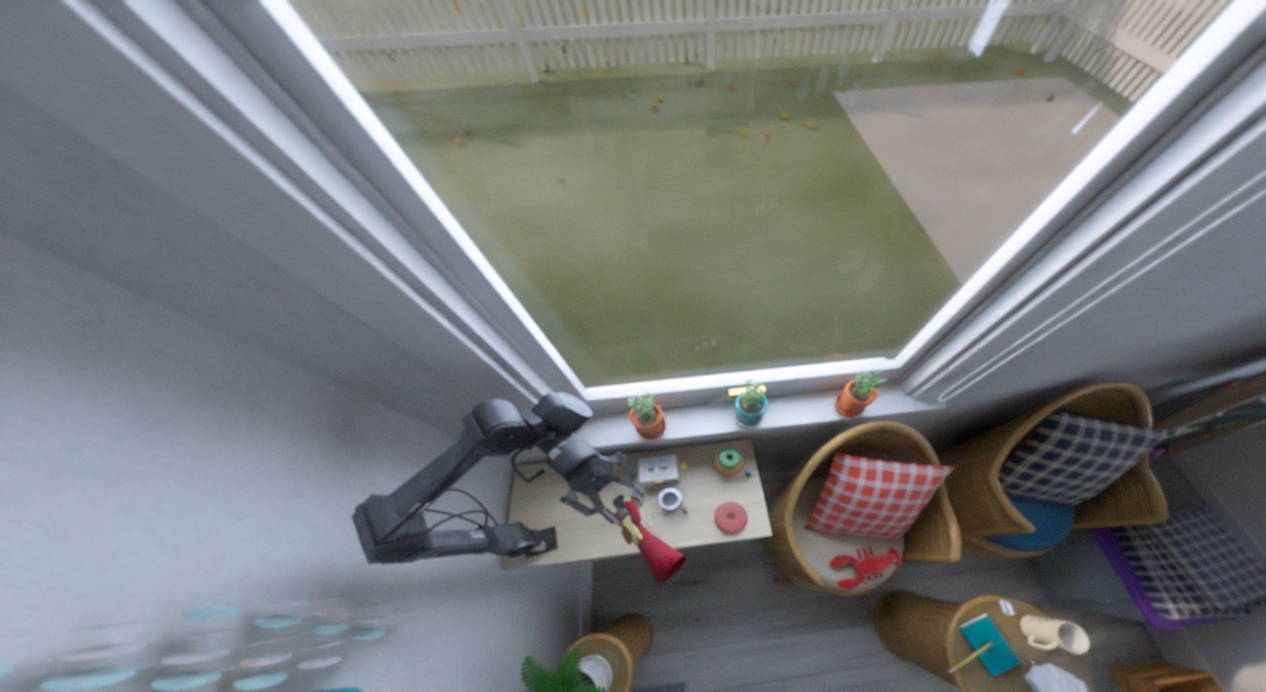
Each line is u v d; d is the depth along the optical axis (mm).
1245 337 720
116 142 206
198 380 347
